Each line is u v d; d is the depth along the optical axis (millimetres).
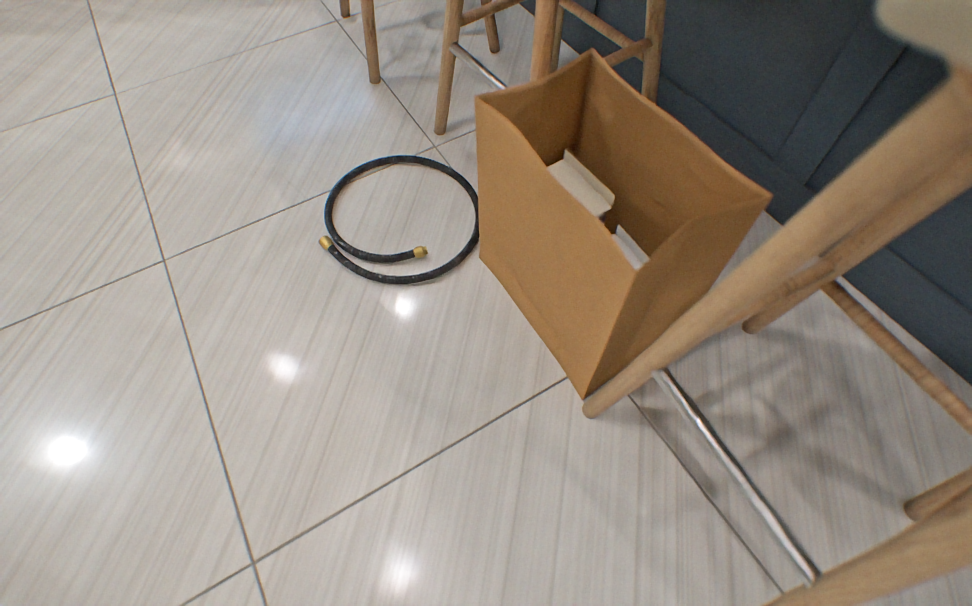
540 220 667
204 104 1238
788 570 678
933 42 212
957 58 212
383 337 881
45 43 1401
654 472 749
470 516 725
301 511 735
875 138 774
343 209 1043
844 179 334
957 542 339
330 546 710
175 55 1354
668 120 636
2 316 927
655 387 820
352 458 773
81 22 1454
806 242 370
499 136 671
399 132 1163
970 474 583
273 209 1048
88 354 881
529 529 714
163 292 946
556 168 800
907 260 812
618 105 703
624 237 746
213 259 983
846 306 640
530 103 702
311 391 832
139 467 775
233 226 1027
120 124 1207
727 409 797
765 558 686
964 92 238
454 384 832
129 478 766
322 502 741
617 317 589
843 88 777
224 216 1042
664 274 624
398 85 1256
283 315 911
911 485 730
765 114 919
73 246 1011
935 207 483
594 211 749
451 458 769
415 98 1227
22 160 1150
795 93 853
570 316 735
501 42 1341
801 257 382
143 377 855
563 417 797
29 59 1363
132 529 728
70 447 794
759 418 788
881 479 736
